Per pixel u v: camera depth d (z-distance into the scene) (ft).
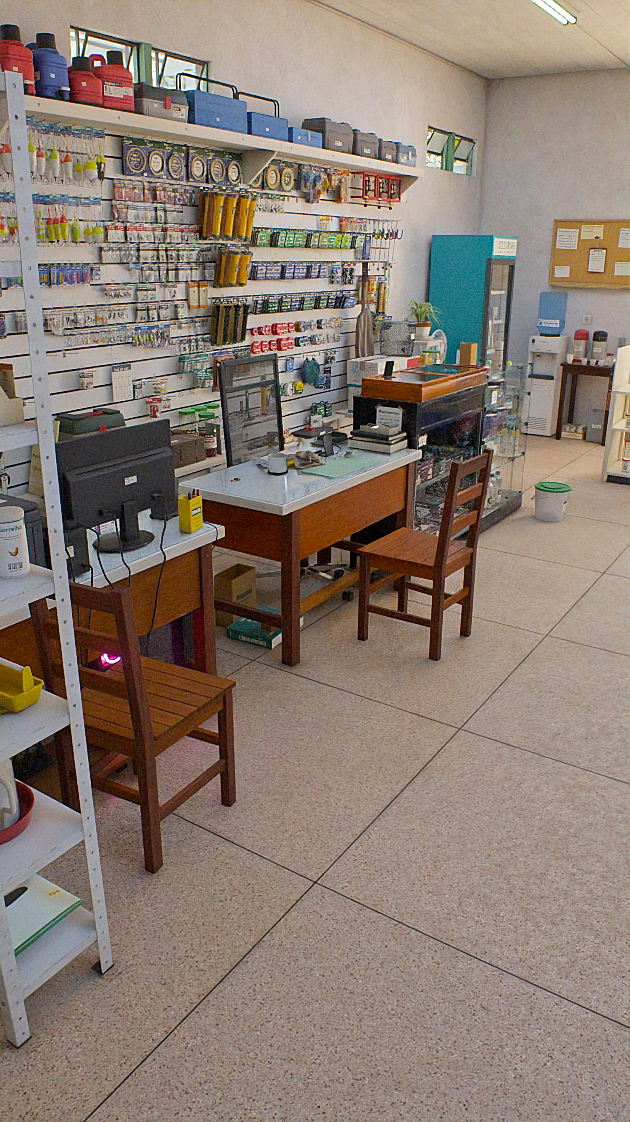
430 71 22.712
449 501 11.120
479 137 26.091
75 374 14.537
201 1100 5.635
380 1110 5.578
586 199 25.253
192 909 7.376
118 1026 6.197
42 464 5.146
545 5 17.207
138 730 7.254
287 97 17.847
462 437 16.371
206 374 17.058
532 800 8.919
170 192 15.359
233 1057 5.965
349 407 21.442
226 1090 5.711
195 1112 5.549
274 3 16.849
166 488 9.538
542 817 8.643
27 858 5.810
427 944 7.012
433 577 11.618
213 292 17.098
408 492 13.800
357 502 12.501
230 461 13.584
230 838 8.304
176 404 16.869
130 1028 6.183
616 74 23.714
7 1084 5.703
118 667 8.627
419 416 13.939
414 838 8.327
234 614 12.202
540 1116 5.525
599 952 6.912
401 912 7.366
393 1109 5.585
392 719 10.487
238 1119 5.506
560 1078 5.799
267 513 11.272
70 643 5.652
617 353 20.502
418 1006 6.407
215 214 15.974
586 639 12.712
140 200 14.823
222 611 12.934
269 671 11.670
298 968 6.760
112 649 7.022
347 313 21.558
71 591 6.956
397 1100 5.650
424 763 9.576
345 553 16.291
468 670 11.741
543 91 24.989
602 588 14.681
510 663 11.949
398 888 7.654
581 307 26.317
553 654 12.226
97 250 14.360
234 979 6.645
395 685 11.319
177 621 10.148
